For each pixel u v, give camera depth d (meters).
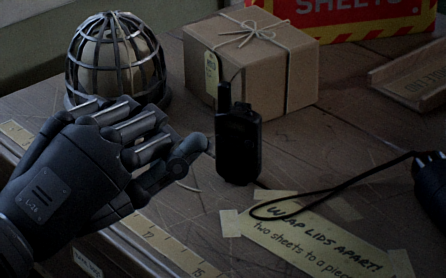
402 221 0.923
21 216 0.782
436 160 0.920
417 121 1.080
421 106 1.086
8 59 1.579
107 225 0.792
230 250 0.912
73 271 1.133
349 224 0.928
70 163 0.782
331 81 1.179
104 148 0.779
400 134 1.060
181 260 0.904
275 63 1.075
